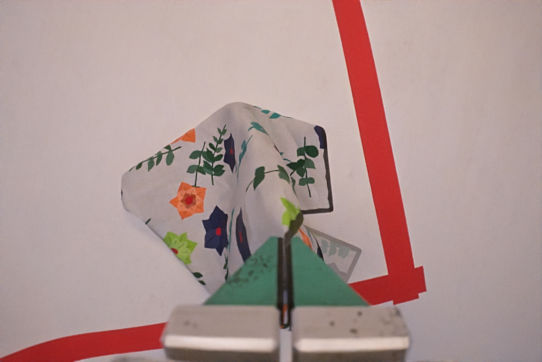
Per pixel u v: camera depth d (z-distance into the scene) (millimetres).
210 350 62
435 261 297
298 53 289
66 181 287
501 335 301
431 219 296
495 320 300
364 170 293
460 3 292
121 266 290
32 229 287
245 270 91
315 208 292
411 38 291
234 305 76
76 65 285
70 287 290
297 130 283
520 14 293
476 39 293
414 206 295
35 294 289
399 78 292
